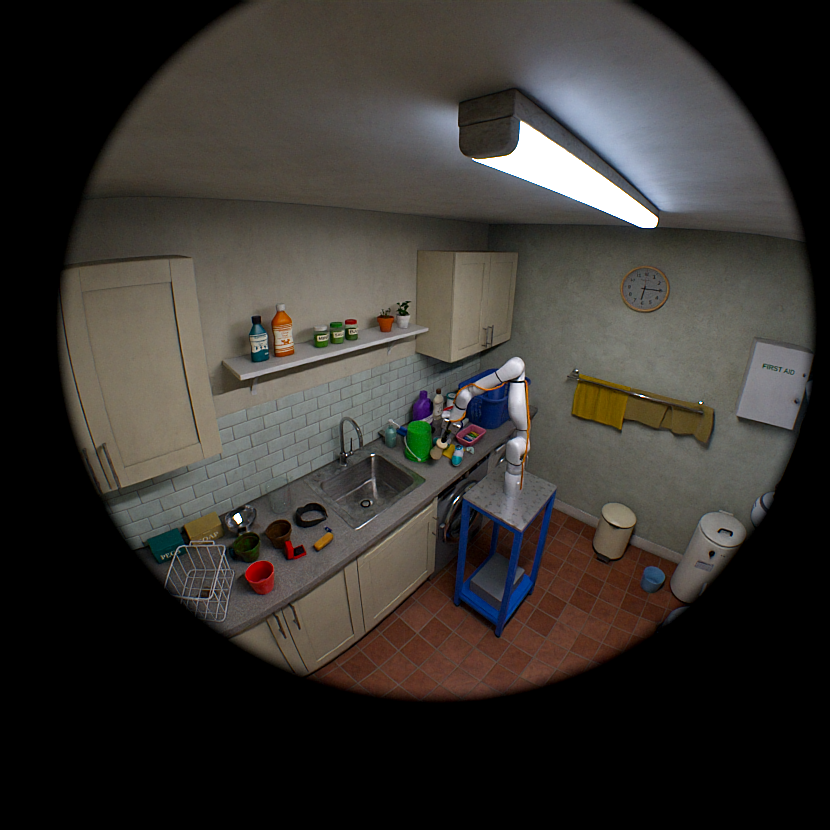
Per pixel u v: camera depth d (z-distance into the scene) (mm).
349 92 340
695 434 1930
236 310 1412
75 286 737
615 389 2191
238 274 1390
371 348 2050
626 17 180
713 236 1773
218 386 1405
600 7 176
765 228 1267
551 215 1737
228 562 1237
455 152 587
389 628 1766
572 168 467
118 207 1003
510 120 328
